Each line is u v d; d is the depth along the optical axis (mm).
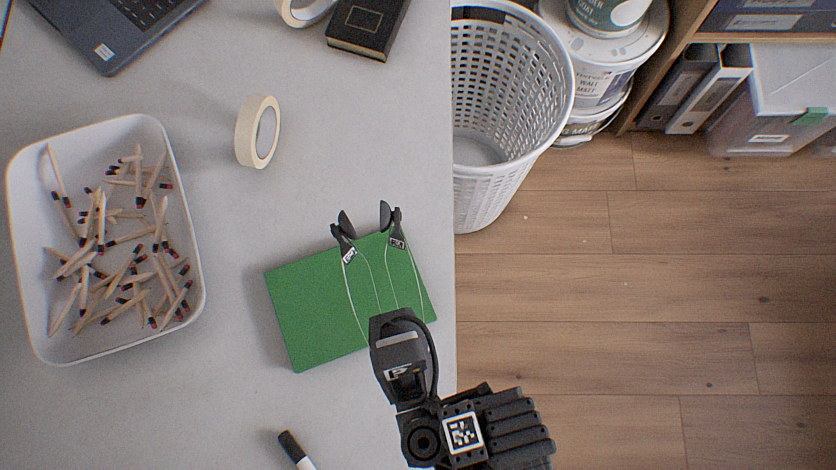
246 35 1002
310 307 844
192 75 979
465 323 1590
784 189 1704
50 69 983
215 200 913
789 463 1484
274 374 834
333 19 975
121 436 810
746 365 1556
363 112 958
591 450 1494
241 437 809
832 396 1532
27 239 845
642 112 1607
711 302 1606
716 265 1637
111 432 811
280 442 797
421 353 579
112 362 840
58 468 798
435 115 956
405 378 617
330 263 864
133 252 868
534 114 1413
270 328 854
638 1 1208
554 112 1268
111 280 855
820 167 1724
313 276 858
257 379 832
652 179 1714
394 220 700
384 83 974
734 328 1585
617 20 1260
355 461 800
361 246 871
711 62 1357
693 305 1604
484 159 1727
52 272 862
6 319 858
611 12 1238
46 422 816
